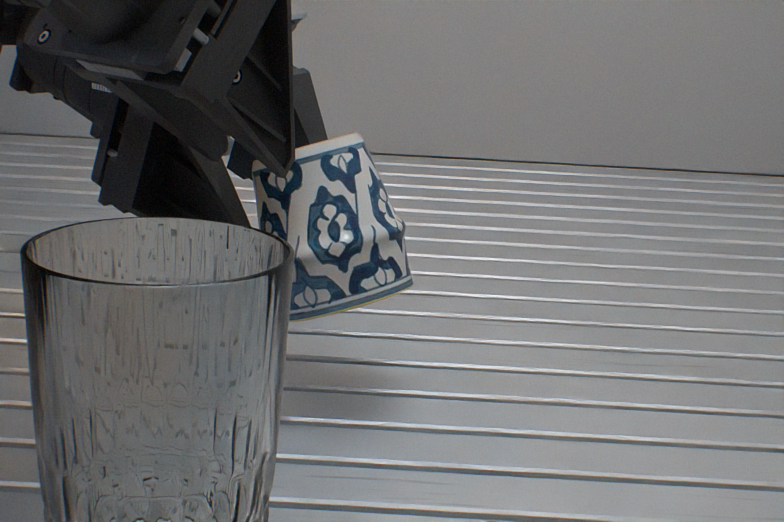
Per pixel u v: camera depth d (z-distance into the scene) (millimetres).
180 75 597
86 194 1157
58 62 788
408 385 761
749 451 695
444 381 770
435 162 1360
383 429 708
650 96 1367
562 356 821
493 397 753
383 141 1385
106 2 587
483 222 1132
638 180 1326
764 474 669
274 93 662
